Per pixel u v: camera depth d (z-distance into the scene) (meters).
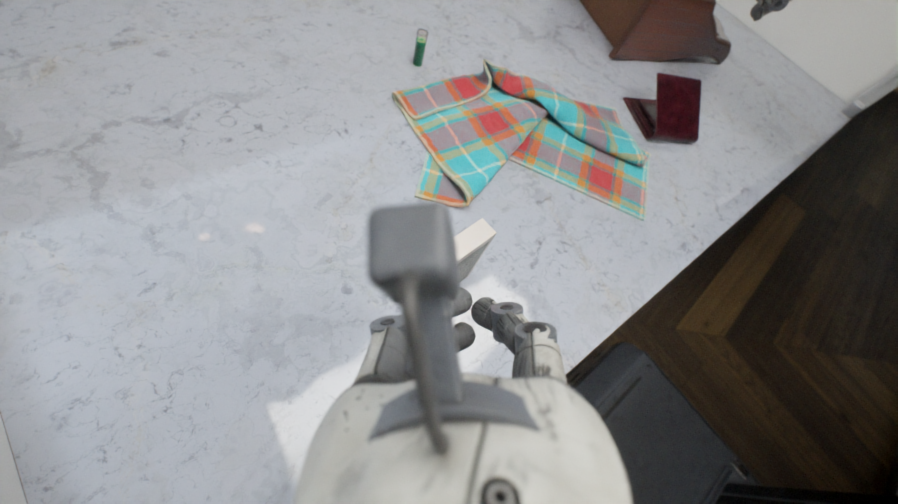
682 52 0.740
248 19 0.509
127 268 0.323
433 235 0.074
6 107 0.365
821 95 0.868
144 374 0.290
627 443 0.869
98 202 0.343
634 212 0.513
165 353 0.300
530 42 0.661
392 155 0.458
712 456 0.906
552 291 0.422
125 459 0.264
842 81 0.869
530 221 0.463
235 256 0.351
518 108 0.529
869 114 2.804
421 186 0.442
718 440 0.931
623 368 0.976
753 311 1.536
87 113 0.383
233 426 0.289
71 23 0.432
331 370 0.325
